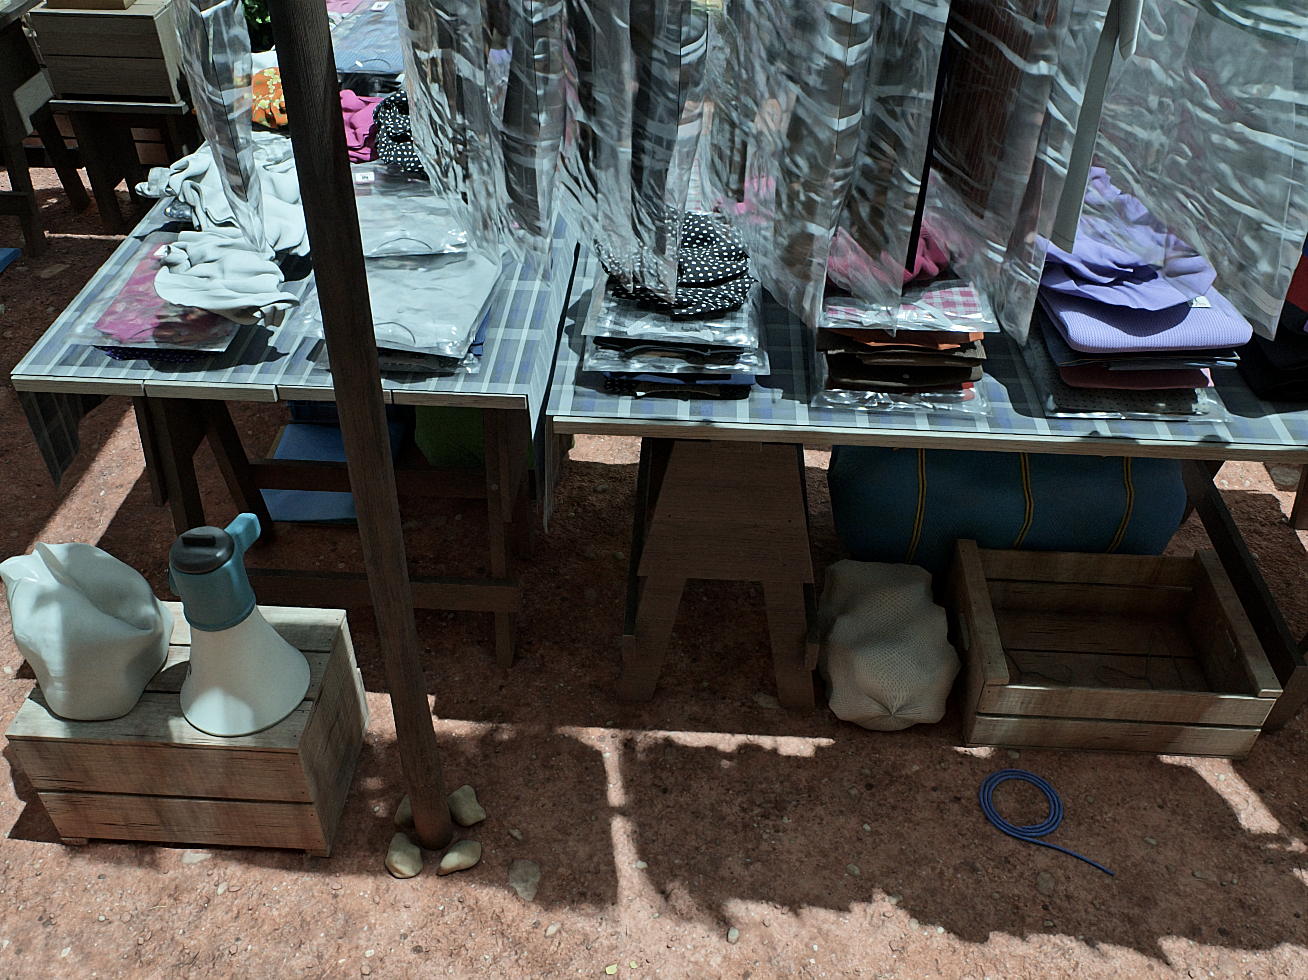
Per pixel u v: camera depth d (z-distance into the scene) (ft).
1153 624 7.901
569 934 6.133
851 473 7.753
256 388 5.786
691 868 6.438
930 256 5.489
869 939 6.137
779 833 6.622
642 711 7.306
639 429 5.624
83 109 11.167
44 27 10.721
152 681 6.159
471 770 6.927
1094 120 3.351
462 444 8.270
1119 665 7.608
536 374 6.001
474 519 8.691
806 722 7.251
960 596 7.436
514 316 6.332
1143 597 7.844
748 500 6.172
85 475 9.019
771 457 5.978
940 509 7.631
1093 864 6.484
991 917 6.244
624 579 8.226
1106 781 6.938
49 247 11.855
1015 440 5.557
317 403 9.470
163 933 6.103
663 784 6.872
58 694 5.827
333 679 6.408
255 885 6.333
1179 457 5.575
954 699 7.390
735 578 6.547
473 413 8.168
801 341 6.178
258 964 5.978
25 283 11.298
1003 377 5.941
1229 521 7.737
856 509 7.852
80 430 9.470
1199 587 7.666
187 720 5.961
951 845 6.579
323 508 8.669
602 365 5.759
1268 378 5.789
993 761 7.038
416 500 8.854
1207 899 6.339
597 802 6.771
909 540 7.799
